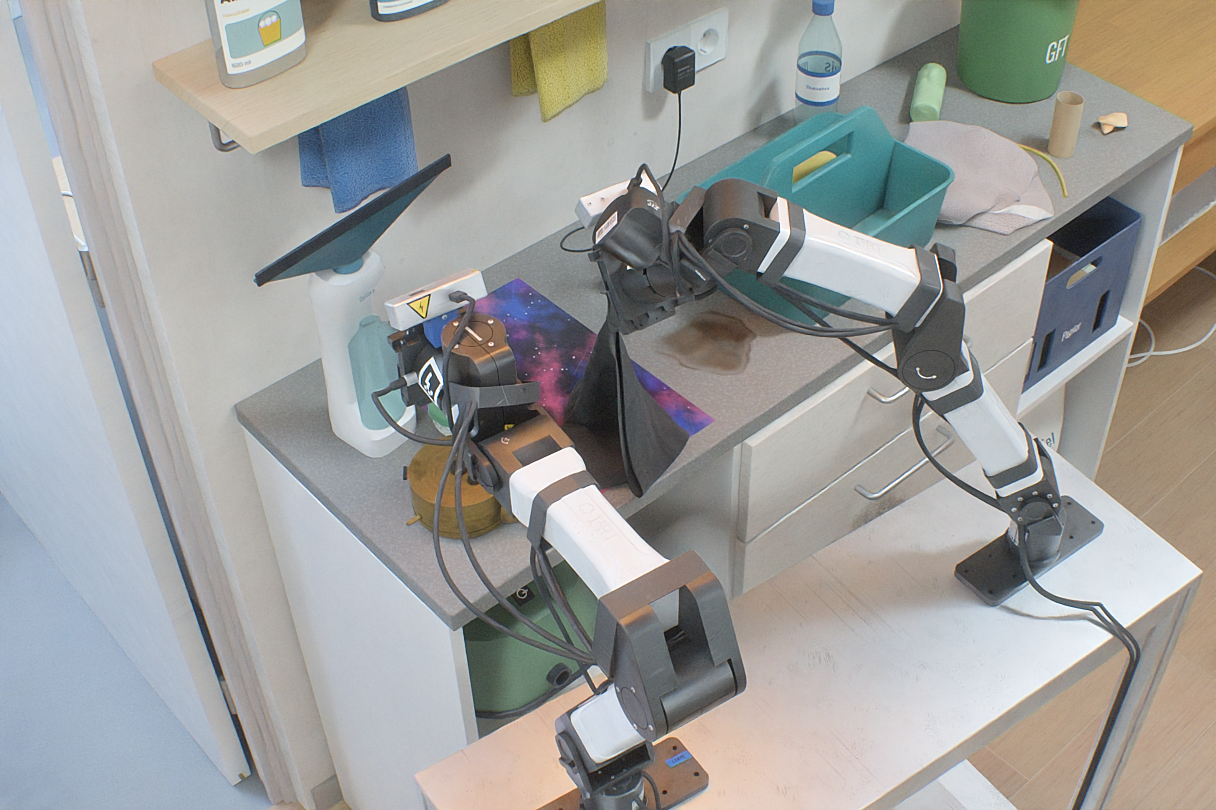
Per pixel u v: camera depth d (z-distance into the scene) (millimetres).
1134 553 1781
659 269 1498
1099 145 2299
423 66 1549
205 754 2602
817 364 1938
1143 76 2584
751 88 2287
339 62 1545
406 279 2004
